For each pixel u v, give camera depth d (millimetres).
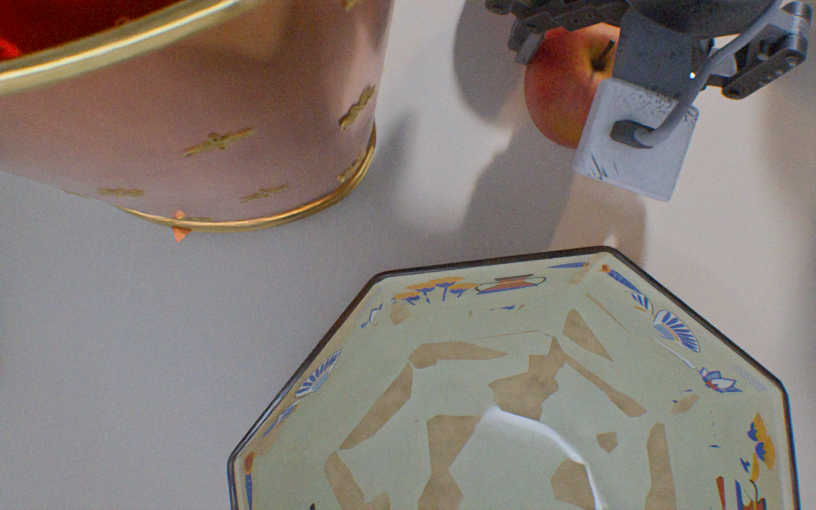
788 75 474
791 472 328
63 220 463
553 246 461
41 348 453
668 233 461
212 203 344
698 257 459
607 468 430
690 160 467
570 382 431
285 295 457
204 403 449
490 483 432
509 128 470
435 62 475
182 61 161
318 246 461
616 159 301
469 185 465
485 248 461
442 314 403
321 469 413
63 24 429
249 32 162
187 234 448
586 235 461
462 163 467
